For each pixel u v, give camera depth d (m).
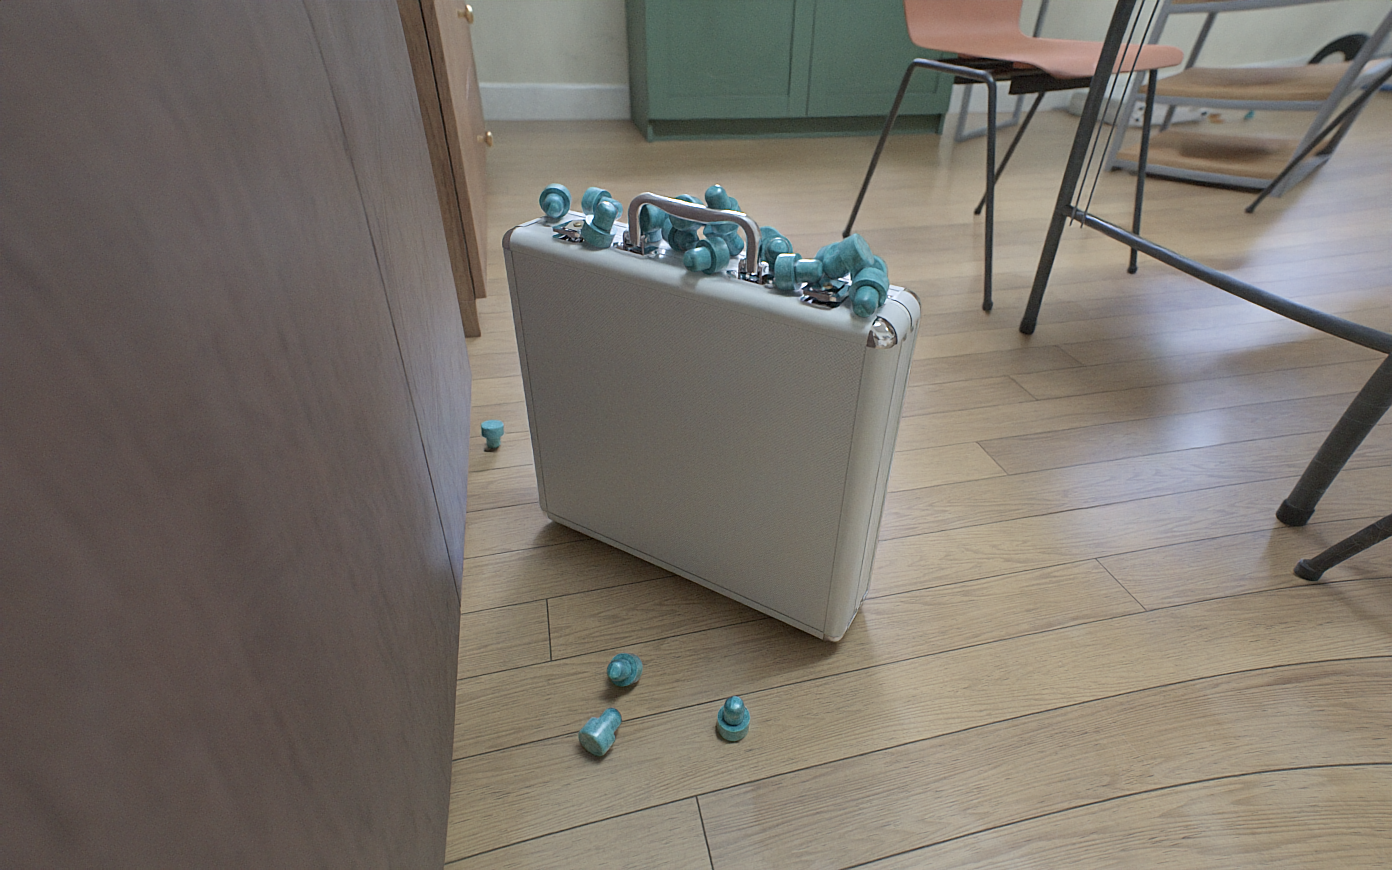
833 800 0.634
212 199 0.257
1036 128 3.050
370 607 0.381
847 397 0.602
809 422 0.634
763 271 0.614
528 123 2.789
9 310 0.166
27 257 0.173
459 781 0.638
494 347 1.295
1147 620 0.819
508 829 0.606
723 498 0.731
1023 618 0.813
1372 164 2.480
